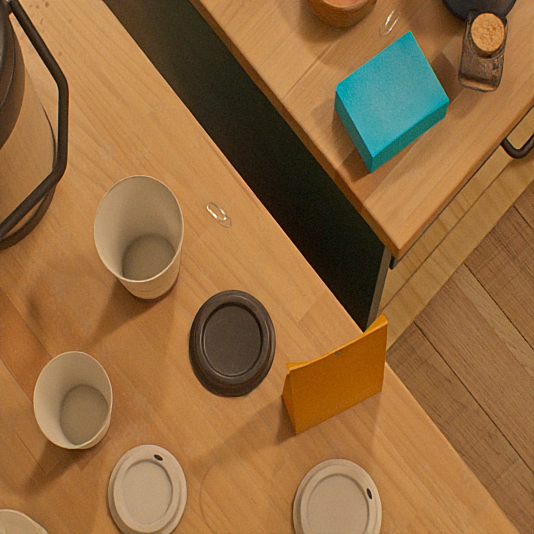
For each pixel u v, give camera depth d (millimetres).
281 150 1682
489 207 2352
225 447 1470
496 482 2377
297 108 1544
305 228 1835
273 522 1454
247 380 1468
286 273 1507
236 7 1569
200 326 1480
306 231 1841
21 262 1513
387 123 1491
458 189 1553
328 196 1628
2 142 1303
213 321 1486
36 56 1560
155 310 1500
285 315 1498
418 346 2426
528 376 2413
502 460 2385
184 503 1453
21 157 1377
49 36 1564
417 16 1565
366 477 1455
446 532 1450
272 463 1466
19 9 1314
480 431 2395
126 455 1463
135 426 1476
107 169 1533
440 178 1526
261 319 1481
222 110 1818
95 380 1453
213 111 1867
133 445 1472
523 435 2393
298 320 1497
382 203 1522
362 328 1920
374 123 1491
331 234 1732
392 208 1520
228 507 1458
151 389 1483
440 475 1462
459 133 1537
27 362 1491
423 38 1559
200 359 1473
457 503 1456
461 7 1530
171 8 1708
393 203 1521
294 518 1448
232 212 1521
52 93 1551
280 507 1457
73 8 1571
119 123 1543
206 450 1470
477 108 1542
